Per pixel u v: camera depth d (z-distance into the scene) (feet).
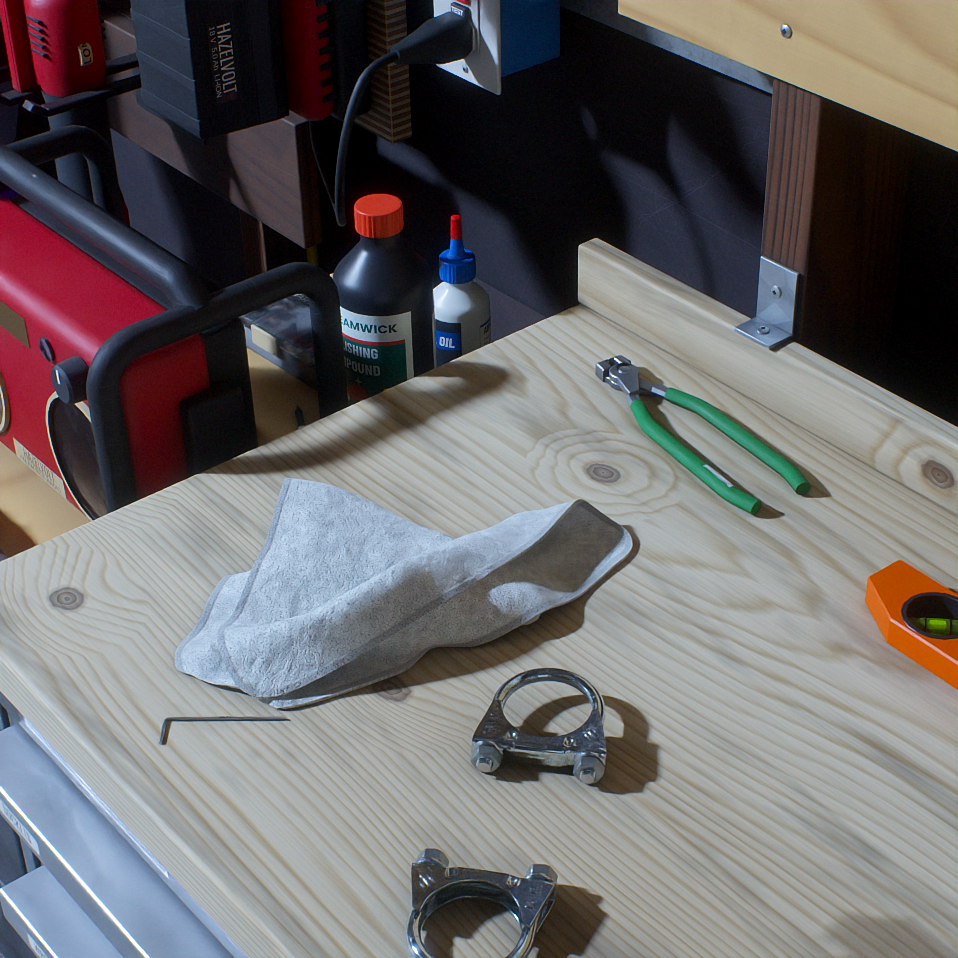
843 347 3.885
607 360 3.953
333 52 4.419
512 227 4.914
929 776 2.972
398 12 4.386
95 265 4.016
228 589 3.338
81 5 4.950
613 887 2.799
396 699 3.148
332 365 3.968
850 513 3.542
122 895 3.151
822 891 2.783
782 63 3.464
